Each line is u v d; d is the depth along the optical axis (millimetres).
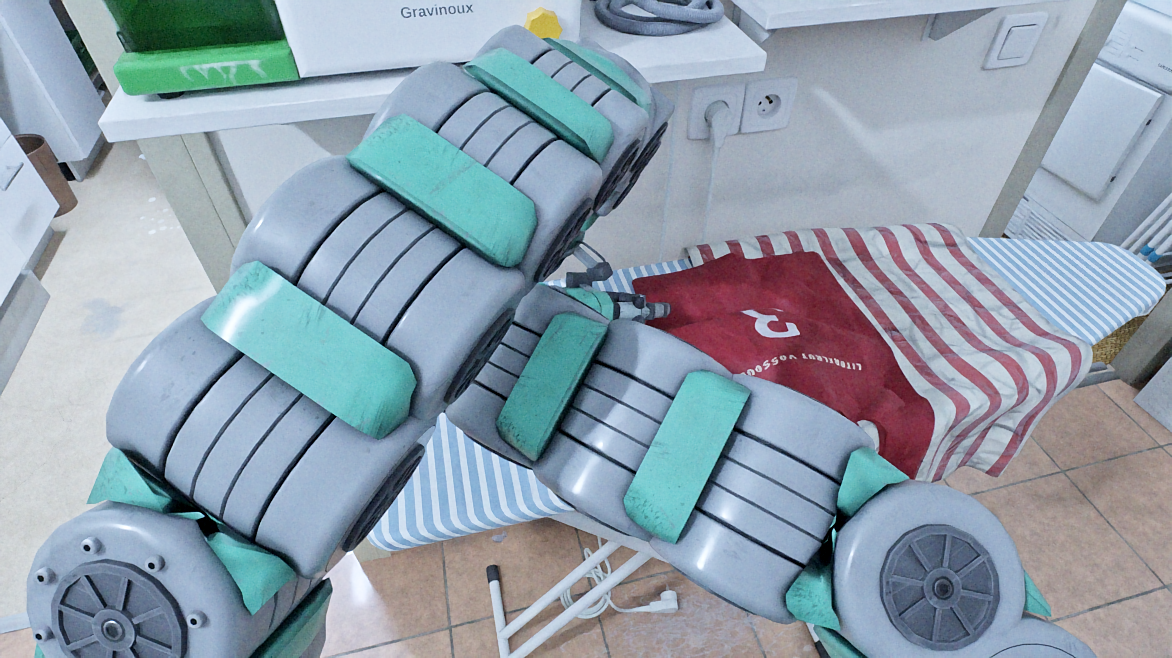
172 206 880
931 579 302
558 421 358
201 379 253
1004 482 1764
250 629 268
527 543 1630
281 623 319
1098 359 2083
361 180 280
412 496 727
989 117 1152
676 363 342
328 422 264
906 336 910
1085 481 1768
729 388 335
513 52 353
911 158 1171
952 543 307
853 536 309
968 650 303
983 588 305
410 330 262
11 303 2071
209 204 891
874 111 1080
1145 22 1902
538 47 361
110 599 256
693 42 677
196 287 2312
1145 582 1569
